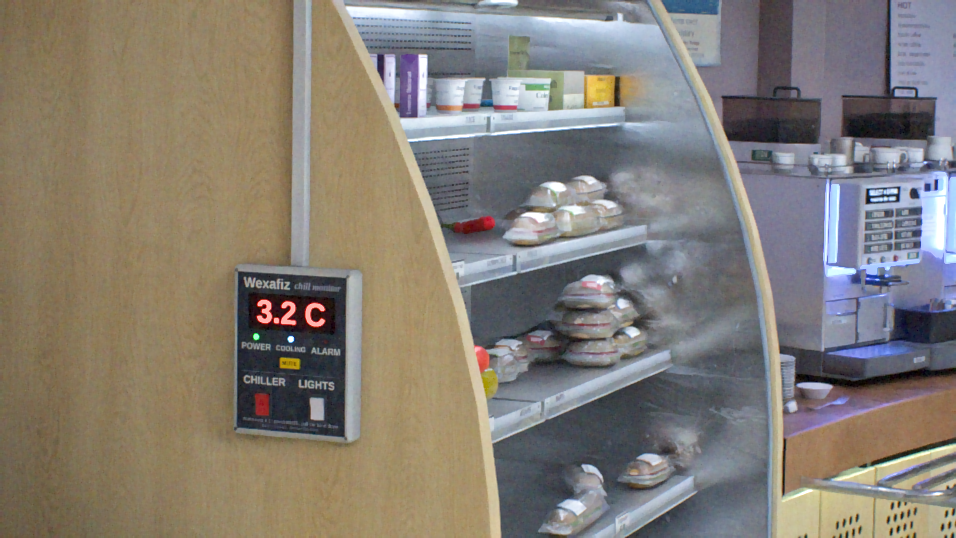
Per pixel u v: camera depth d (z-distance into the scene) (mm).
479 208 5275
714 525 5122
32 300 3698
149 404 3630
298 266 3487
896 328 6168
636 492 4932
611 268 5163
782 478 5152
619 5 5045
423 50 4959
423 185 3447
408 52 4883
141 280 3616
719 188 5049
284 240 3511
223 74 3527
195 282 3578
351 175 3457
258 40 3498
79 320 3667
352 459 3499
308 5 3445
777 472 5061
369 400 3479
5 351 3727
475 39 5241
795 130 6063
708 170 5055
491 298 5283
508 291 5265
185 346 3595
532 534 4486
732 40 6770
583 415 5220
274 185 3509
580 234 4797
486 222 4778
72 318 3672
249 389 3509
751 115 6869
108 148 3618
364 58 3447
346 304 3433
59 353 3687
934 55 7404
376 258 3453
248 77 3510
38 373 3706
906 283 5957
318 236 3488
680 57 5063
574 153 5173
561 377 4671
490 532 3420
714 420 5100
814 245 5899
